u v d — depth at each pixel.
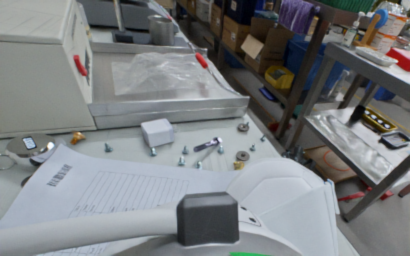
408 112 3.238
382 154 1.432
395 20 1.241
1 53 0.225
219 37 2.678
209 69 0.426
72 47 0.285
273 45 1.916
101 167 0.285
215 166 0.331
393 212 1.613
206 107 0.389
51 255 0.201
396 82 0.992
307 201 0.188
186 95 0.411
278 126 1.907
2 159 0.265
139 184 0.278
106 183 0.269
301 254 0.051
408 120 3.006
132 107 0.329
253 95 2.579
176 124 0.388
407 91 0.960
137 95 0.376
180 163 0.316
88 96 0.319
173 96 0.398
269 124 2.077
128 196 0.262
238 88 2.635
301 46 1.980
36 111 0.277
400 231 1.491
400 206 1.678
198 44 3.551
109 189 0.264
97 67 0.420
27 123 0.282
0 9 0.260
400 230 1.498
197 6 3.176
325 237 0.189
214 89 0.453
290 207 0.187
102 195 0.256
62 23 0.269
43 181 0.245
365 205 1.276
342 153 1.351
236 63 3.052
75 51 0.298
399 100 3.564
